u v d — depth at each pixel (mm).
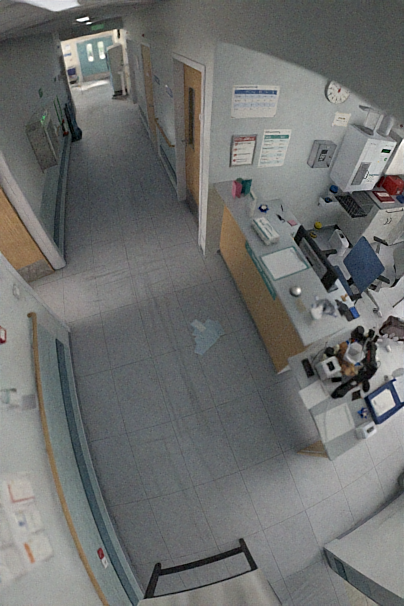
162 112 3101
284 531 1754
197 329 2737
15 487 880
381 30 332
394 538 1164
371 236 3180
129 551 1628
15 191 1977
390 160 2211
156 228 3459
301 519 1807
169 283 3031
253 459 2129
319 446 1951
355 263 2370
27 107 2197
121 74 5923
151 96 3488
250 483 2014
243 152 2059
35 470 1157
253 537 1738
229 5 812
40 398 1488
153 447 2168
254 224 1949
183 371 2540
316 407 1672
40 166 2653
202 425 2287
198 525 1807
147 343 2671
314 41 567
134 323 2776
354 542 1436
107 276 3065
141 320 2796
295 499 1916
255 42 841
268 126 1875
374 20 325
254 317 2689
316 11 463
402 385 2435
